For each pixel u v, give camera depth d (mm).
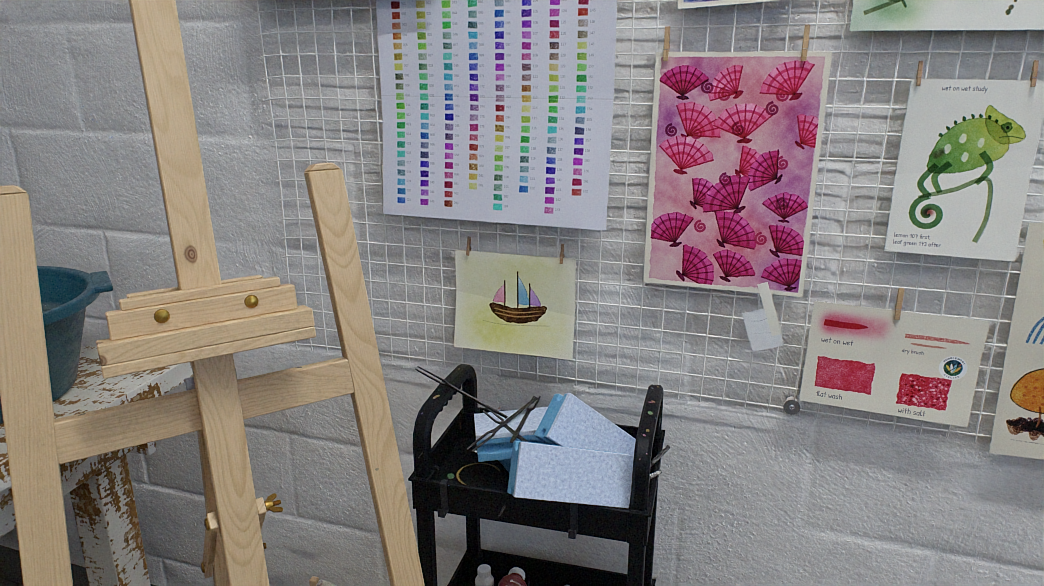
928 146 963
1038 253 959
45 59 1414
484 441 1055
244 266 1409
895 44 963
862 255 1052
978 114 935
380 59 1169
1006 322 998
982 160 948
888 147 999
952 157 958
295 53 1217
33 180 1513
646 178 1115
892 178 1011
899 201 989
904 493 1134
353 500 1497
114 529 1414
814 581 1225
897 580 1177
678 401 1207
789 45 1003
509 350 1230
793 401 1119
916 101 952
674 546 1291
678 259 1105
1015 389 1015
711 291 1112
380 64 1172
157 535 1716
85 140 1440
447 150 1171
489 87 1126
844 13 973
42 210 1529
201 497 1639
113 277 1524
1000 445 1040
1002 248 959
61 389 1178
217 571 937
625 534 978
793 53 981
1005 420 1029
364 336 866
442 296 1264
